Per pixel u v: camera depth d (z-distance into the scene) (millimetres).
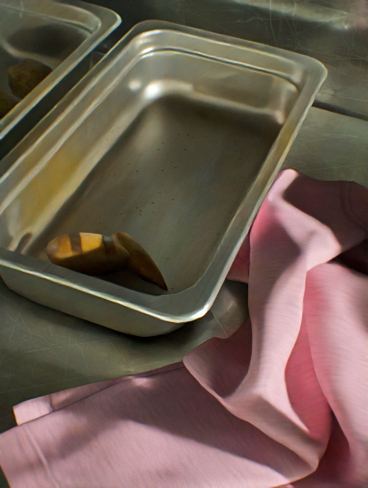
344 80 680
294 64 634
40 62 665
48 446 415
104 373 462
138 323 457
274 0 656
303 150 648
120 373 462
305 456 410
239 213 481
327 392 432
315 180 603
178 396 439
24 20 706
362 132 674
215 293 432
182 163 622
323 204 579
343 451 426
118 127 637
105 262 502
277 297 451
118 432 410
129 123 650
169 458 398
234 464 395
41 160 536
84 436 414
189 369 453
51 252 505
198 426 418
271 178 510
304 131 669
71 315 495
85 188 587
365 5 630
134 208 576
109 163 614
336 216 569
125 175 605
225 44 650
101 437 409
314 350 454
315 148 651
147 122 663
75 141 574
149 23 664
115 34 738
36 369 461
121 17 724
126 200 583
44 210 549
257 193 497
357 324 461
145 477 387
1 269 476
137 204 580
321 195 588
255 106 668
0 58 725
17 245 522
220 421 424
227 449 405
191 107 682
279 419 413
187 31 658
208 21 692
